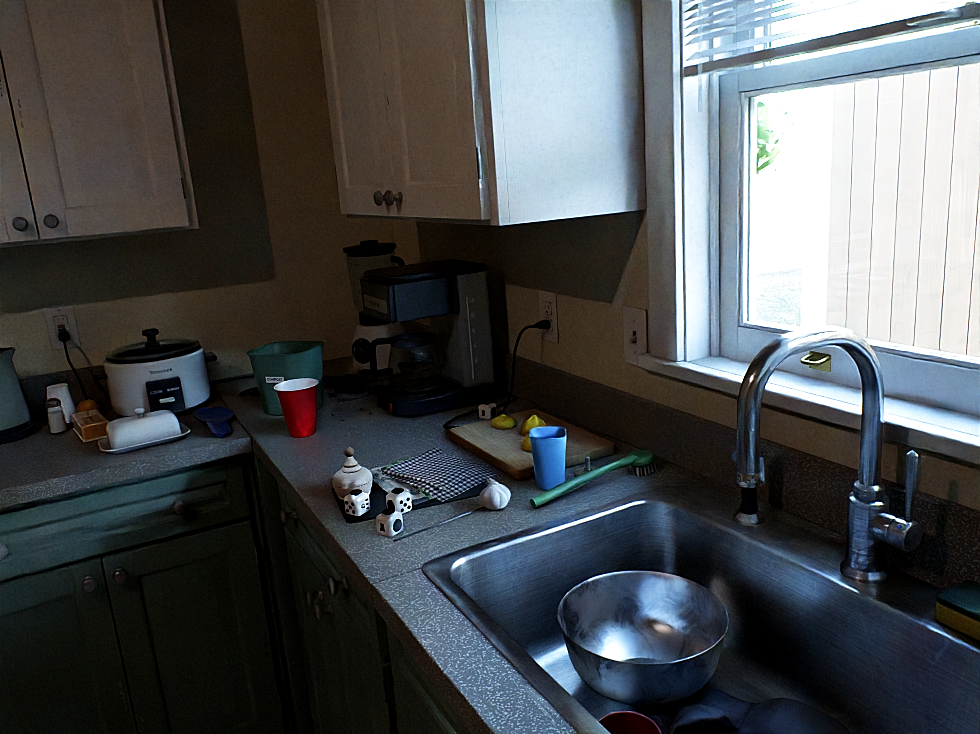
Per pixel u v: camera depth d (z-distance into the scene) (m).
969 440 0.930
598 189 1.347
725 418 1.323
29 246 2.052
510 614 1.194
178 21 2.121
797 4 1.059
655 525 1.290
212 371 2.330
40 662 1.687
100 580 1.714
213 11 2.157
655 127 1.322
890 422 1.013
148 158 1.864
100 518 1.694
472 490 1.375
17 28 1.693
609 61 1.311
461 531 1.228
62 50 1.740
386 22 1.476
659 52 1.281
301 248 2.389
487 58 1.209
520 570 1.190
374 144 1.652
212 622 1.852
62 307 2.109
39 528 1.644
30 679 1.684
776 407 1.218
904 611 0.928
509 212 1.274
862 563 0.995
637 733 0.948
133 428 1.737
